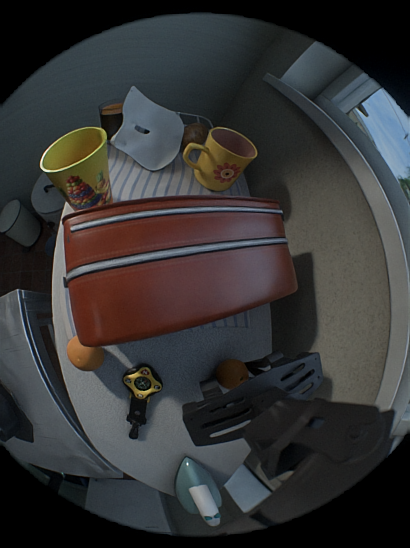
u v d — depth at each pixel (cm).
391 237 8.4
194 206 14.0
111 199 20.5
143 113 19.4
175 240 12.8
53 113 20.4
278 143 25.9
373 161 12.9
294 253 28.0
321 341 21.1
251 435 5.4
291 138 22.0
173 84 28.9
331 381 17.1
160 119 21.7
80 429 15.2
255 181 36.9
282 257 16.0
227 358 23.7
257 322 26.5
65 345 16.4
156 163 25.3
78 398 14.9
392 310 8.4
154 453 15.9
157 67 19.7
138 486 45.5
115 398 17.1
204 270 13.0
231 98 36.4
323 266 21.7
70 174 9.9
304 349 24.6
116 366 18.5
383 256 11.1
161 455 16.1
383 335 10.2
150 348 20.6
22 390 11.1
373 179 8.8
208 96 35.9
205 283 12.8
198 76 26.0
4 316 13.2
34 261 78.5
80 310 10.0
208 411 10.1
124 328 10.5
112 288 10.6
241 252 14.5
